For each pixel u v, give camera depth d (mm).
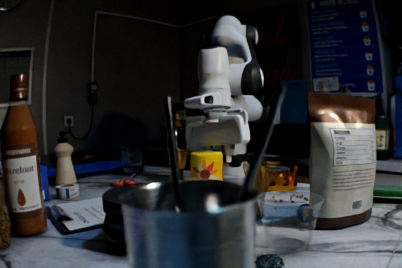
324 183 472
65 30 2104
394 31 3335
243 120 766
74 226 511
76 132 2349
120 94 2633
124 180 941
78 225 518
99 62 2419
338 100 482
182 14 3025
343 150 462
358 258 370
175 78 3104
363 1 1821
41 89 2050
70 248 423
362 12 1855
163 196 252
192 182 258
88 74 2357
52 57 2070
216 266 177
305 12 2169
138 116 2814
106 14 2372
